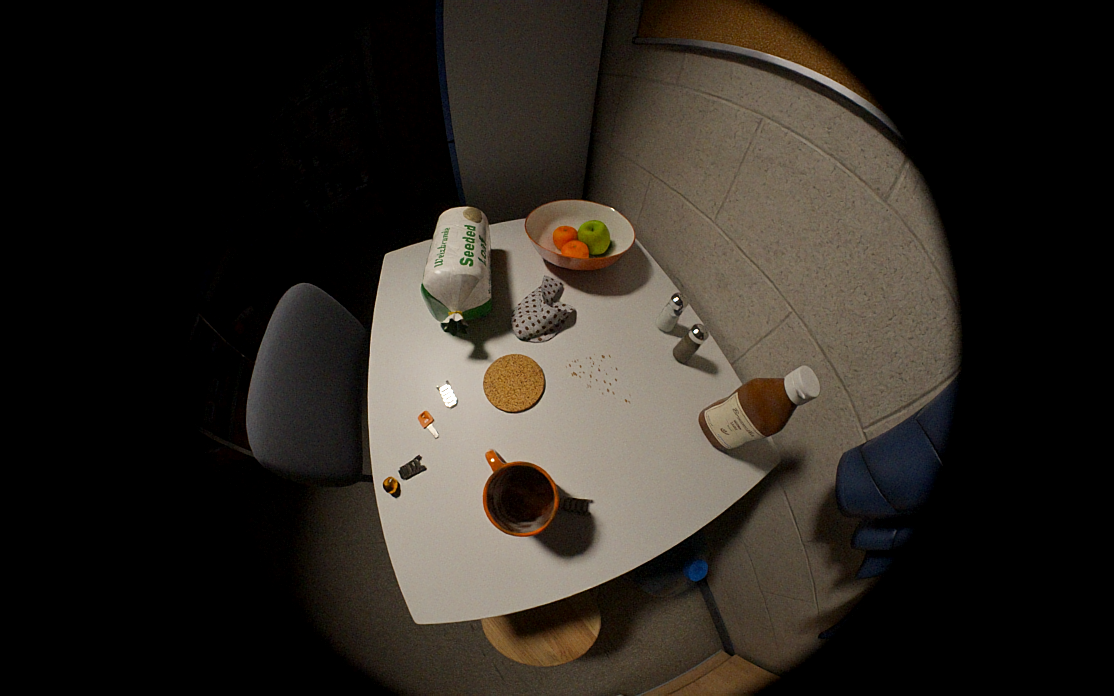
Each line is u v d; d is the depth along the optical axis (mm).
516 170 671
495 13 235
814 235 230
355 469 382
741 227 348
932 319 81
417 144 1630
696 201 420
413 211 1929
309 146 999
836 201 177
